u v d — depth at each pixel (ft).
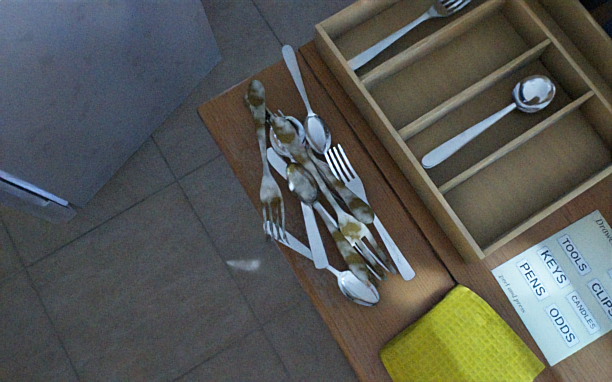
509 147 1.865
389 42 2.070
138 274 4.374
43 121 3.284
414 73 2.080
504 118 2.032
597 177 1.823
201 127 4.676
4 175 3.396
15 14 2.605
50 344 4.248
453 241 1.911
